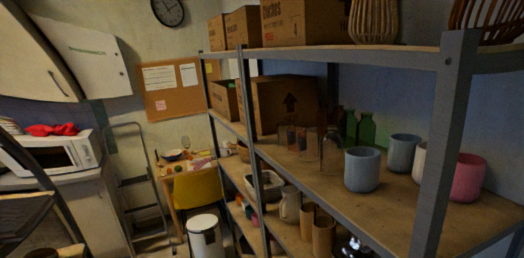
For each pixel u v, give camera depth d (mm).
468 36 346
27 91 2086
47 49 2118
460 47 350
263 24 1042
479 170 711
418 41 903
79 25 2282
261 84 1285
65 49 2192
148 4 2378
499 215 707
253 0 1958
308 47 677
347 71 1277
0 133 1210
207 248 2433
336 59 595
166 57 2600
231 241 2912
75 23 2274
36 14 2133
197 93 2873
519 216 699
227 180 3447
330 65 1327
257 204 1498
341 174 959
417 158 841
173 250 2741
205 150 3079
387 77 1077
